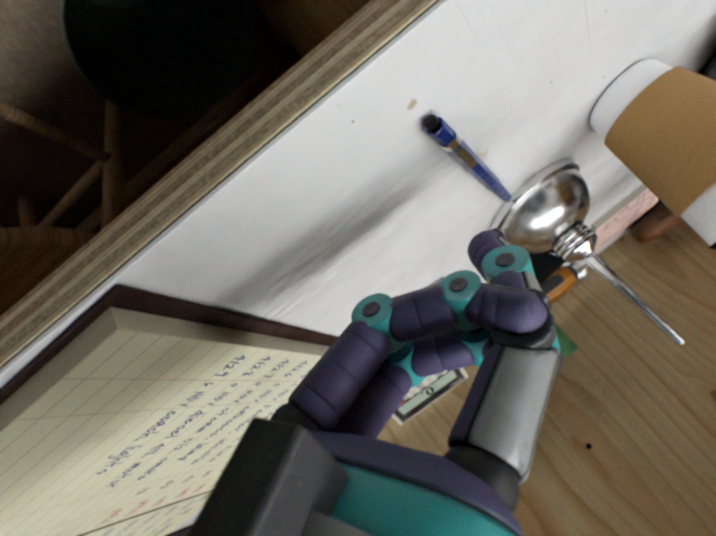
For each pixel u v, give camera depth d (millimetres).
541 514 612
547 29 160
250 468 74
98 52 601
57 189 914
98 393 158
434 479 85
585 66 198
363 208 185
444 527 77
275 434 77
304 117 129
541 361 107
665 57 241
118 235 140
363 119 142
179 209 134
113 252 139
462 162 189
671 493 570
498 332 116
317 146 140
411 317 128
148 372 167
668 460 582
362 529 77
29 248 456
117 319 138
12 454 158
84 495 227
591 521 590
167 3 721
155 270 142
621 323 652
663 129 206
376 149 159
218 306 181
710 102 196
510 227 279
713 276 630
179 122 953
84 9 662
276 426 79
